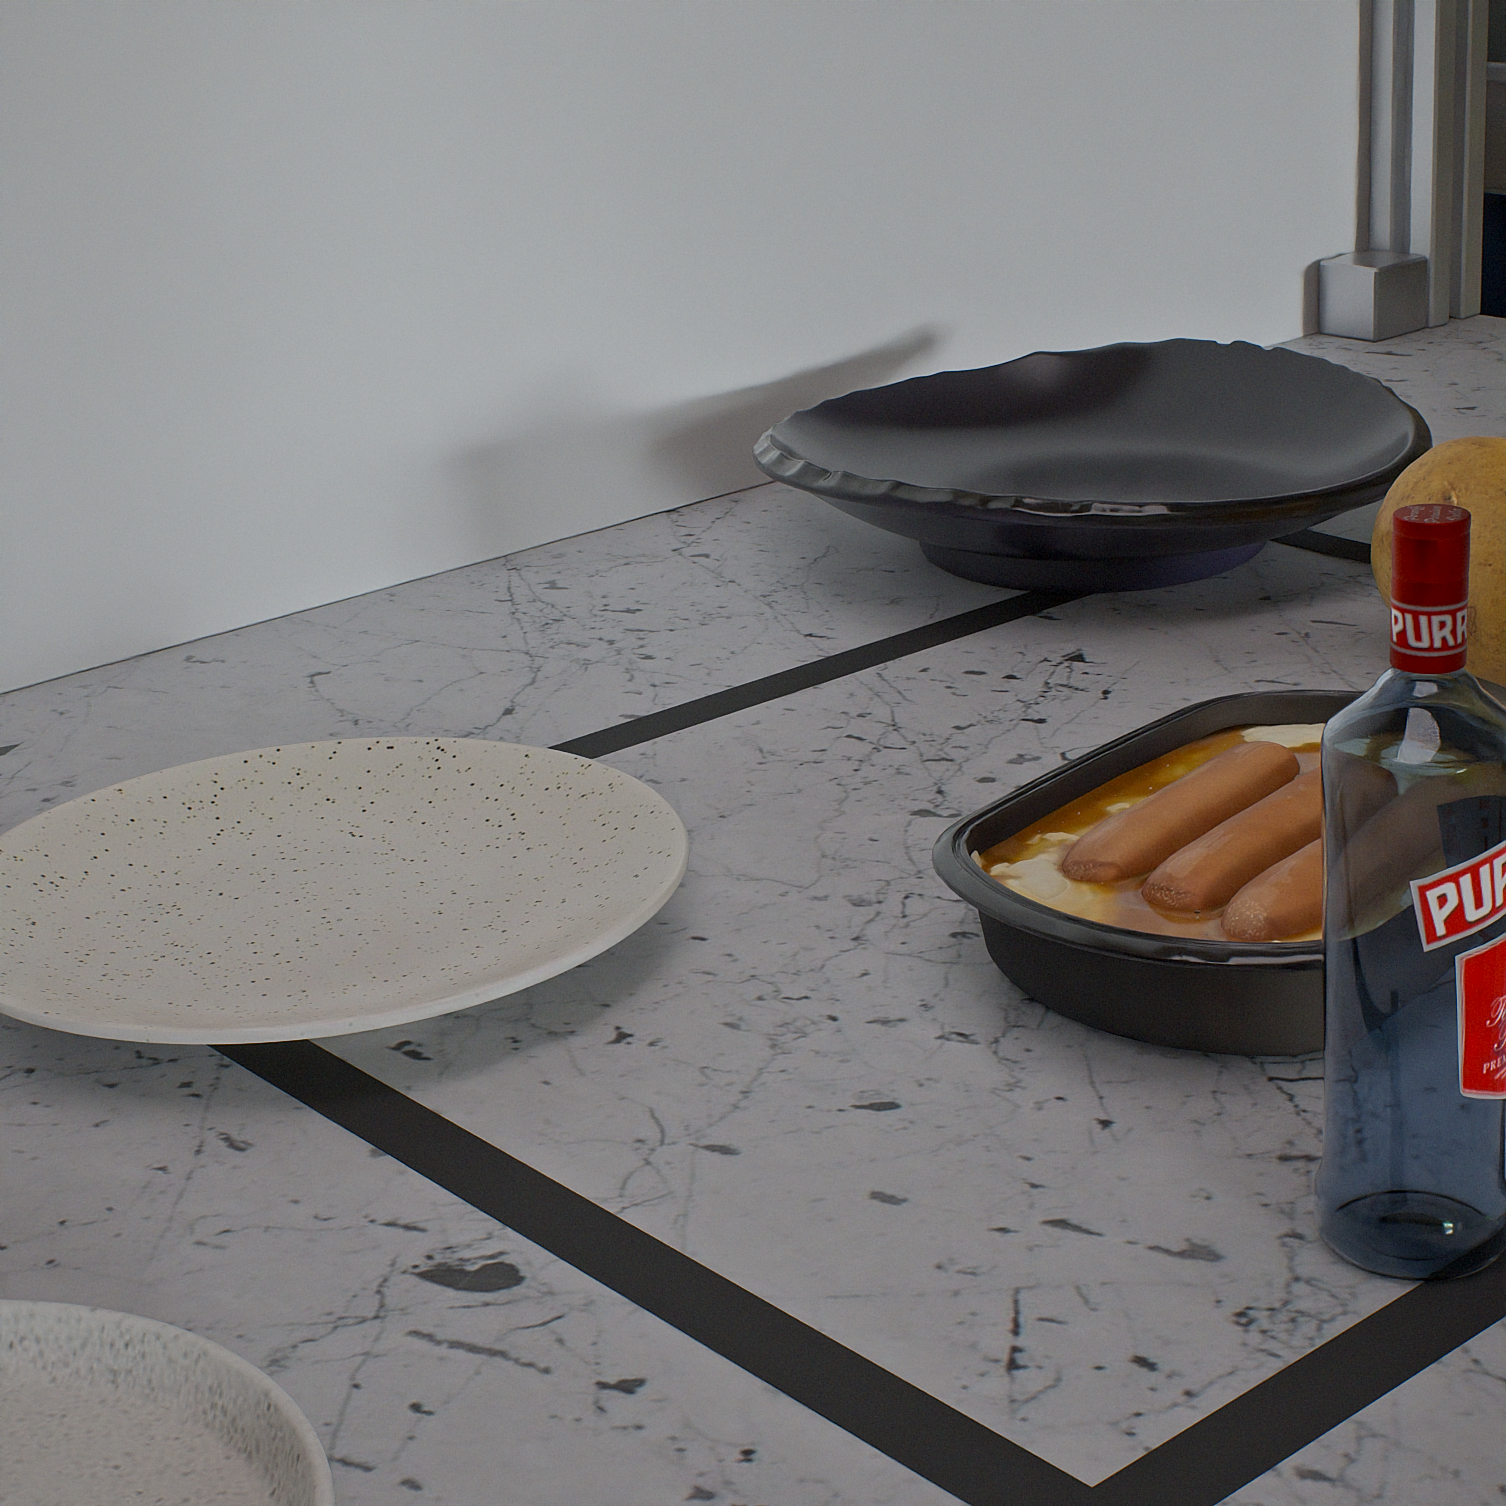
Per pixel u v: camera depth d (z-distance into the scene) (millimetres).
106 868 789
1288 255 1364
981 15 1201
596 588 1056
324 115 1009
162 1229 622
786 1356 560
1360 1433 525
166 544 1007
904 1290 581
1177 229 1309
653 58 1096
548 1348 568
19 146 938
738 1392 549
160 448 997
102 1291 599
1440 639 537
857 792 845
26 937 743
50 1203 636
